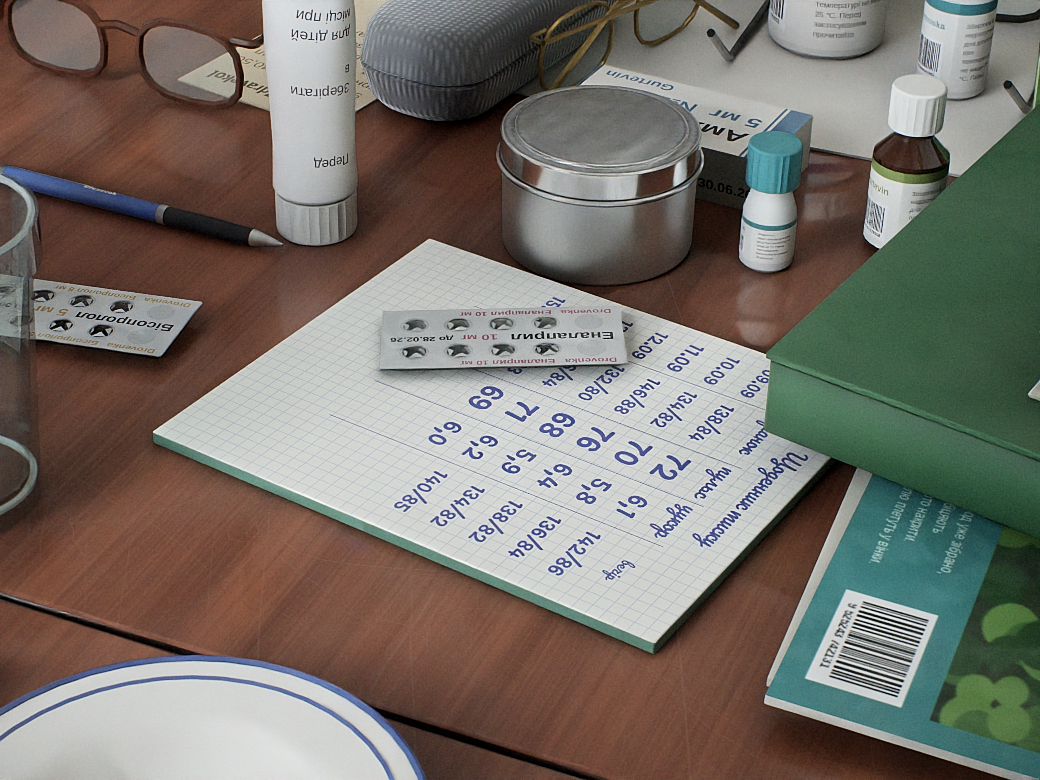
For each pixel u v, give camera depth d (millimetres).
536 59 994
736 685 665
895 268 778
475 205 913
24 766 605
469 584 703
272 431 764
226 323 832
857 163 950
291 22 831
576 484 741
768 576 709
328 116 851
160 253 875
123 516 730
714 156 907
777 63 1029
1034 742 630
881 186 866
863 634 666
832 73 1021
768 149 844
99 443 765
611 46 1013
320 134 854
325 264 870
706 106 939
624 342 817
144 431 772
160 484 746
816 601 678
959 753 625
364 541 721
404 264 862
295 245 883
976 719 637
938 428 707
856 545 702
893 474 726
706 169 912
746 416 777
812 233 898
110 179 926
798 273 871
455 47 947
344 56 840
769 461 754
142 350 804
